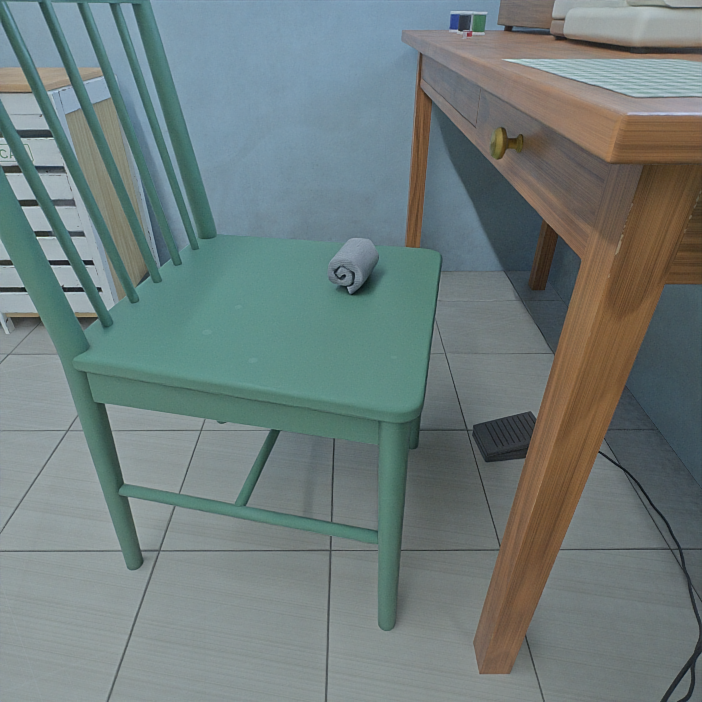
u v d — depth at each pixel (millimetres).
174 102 773
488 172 1626
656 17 603
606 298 373
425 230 1736
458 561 864
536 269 1658
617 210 350
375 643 752
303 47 1427
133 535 805
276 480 1011
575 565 858
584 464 473
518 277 1780
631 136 273
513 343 1429
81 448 1084
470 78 594
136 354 590
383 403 518
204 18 1387
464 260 1800
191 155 818
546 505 507
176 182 791
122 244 1490
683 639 757
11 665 725
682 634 763
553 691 699
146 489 732
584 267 399
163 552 877
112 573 844
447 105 978
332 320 656
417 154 1448
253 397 549
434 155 1596
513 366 1337
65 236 577
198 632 764
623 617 785
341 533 676
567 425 445
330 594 815
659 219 339
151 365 572
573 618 783
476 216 1709
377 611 792
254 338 619
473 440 1107
